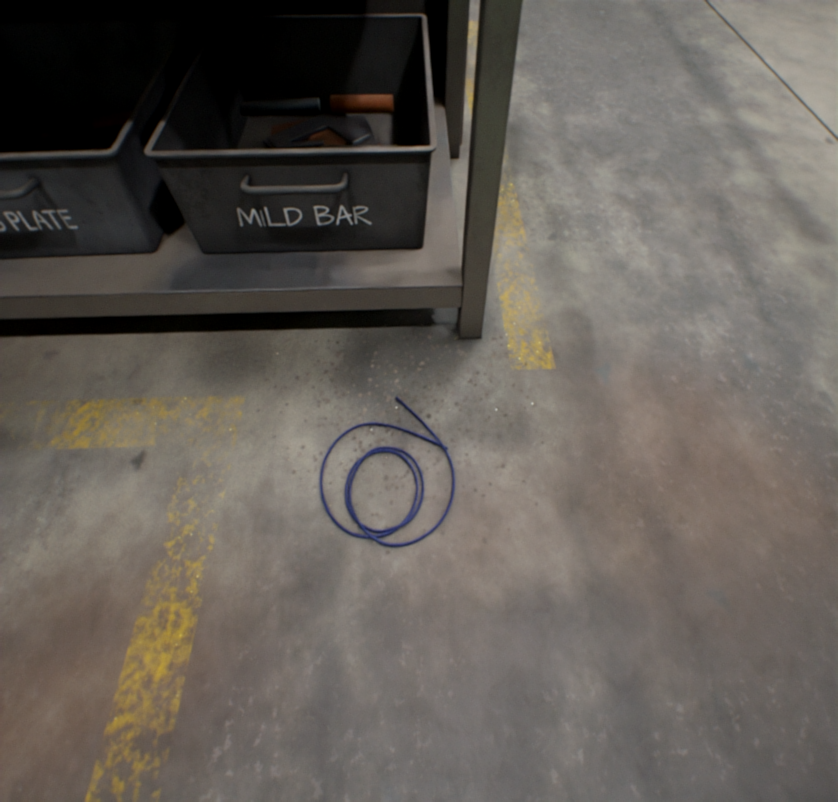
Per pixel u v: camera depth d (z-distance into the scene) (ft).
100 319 2.631
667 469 2.140
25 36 2.809
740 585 1.867
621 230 3.069
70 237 2.312
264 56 2.925
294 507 2.038
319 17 2.806
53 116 2.724
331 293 2.308
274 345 2.532
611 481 2.108
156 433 2.235
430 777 1.538
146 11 2.959
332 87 3.051
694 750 1.579
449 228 2.536
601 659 1.724
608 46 4.611
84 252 2.383
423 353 2.505
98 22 2.786
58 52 2.870
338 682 1.683
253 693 1.664
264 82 3.018
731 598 1.840
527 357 2.492
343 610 1.813
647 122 3.820
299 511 2.028
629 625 1.787
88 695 1.659
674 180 3.378
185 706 1.642
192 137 2.375
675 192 3.299
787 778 1.539
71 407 2.314
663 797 1.512
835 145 3.638
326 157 2.043
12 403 2.326
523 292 2.756
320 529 1.985
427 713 1.633
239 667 1.707
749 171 3.442
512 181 3.366
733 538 1.969
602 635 1.768
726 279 2.821
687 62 4.422
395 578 1.878
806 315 2.662
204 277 2.323
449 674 1.697
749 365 2.467
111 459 2.160
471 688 1.674
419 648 1.742
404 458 2.151
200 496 2.064
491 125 1.772
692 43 4.654
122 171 2.093
